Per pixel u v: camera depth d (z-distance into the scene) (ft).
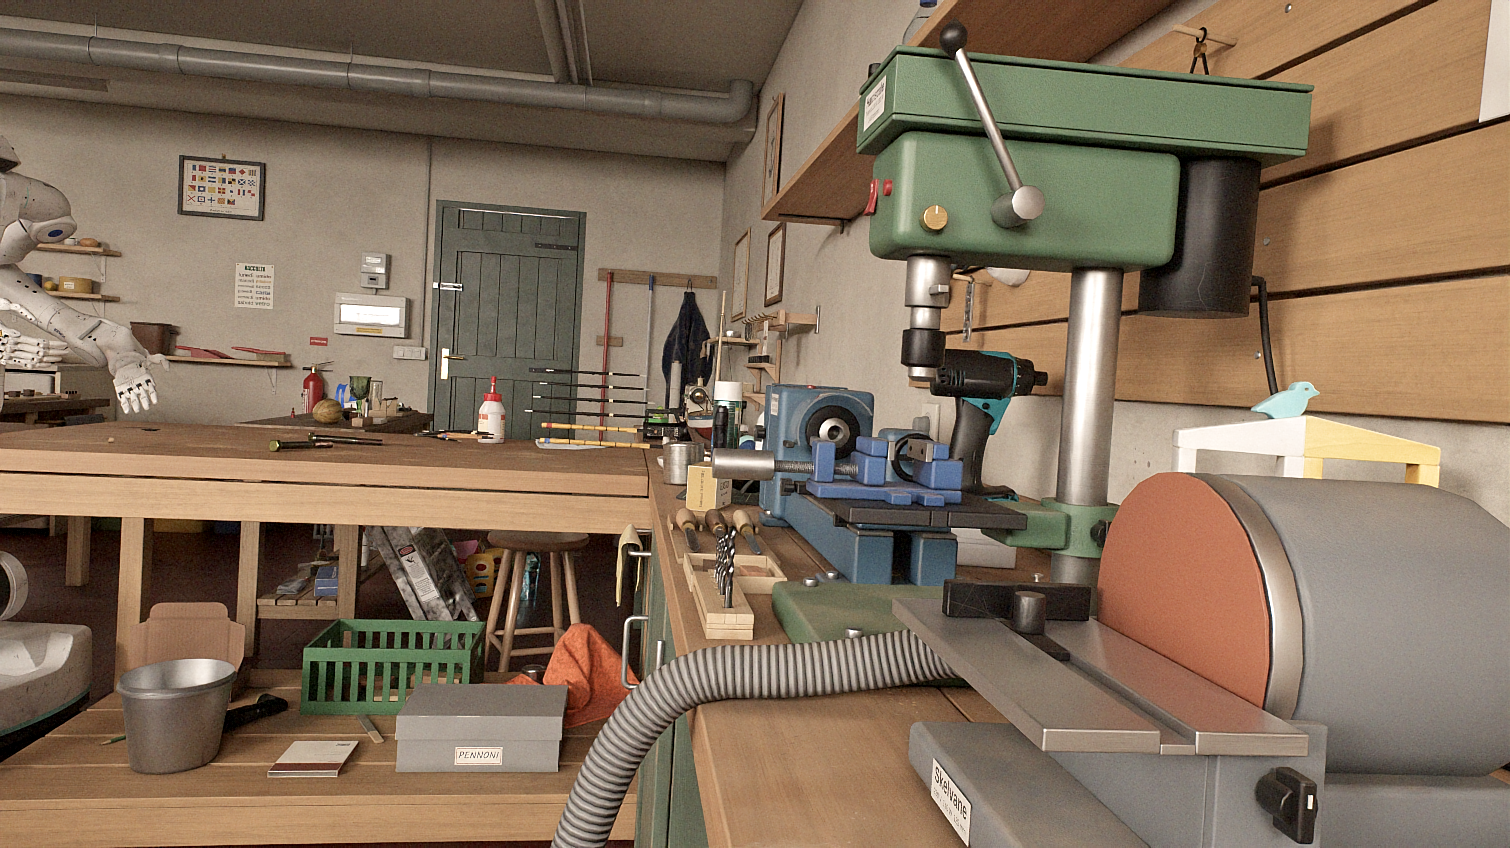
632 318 20.158
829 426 4.093
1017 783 1.415
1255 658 1.179
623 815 6.173
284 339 19.310
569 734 7.108
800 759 1.707
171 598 13.438
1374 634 1.185
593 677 7.962
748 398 13.245
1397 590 1.204
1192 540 1.317
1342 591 1.193
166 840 5.831
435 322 19.660
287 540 17.899
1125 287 3.507
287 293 19.281
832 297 8.869
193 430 7.459
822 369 9.141
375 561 13.395
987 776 1.433
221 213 18.981
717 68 14.109
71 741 6.564
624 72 14.571
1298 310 2.606
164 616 7.245
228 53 13.674
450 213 19.615
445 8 12.413
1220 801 1.116
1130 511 1.477
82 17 13.803
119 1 13.038
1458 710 1.206
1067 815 1.320
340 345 19.448
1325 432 1.952
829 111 9.497
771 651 1.954
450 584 12.185
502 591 10.352
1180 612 1.336
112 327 7.813
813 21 10.683
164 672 6.534
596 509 6.068
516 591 9.812
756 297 14.215
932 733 1.595
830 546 3.315
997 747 1.551
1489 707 1.211
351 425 11.550
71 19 13.926
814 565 3.489
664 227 20.162
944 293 2.339
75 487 5.683
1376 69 2.391
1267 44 2.804
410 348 19.494
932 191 2.285
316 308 19.361
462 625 8.150
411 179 19.485
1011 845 1.234
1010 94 2.266
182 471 5.747
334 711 7.248
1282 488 1.307
